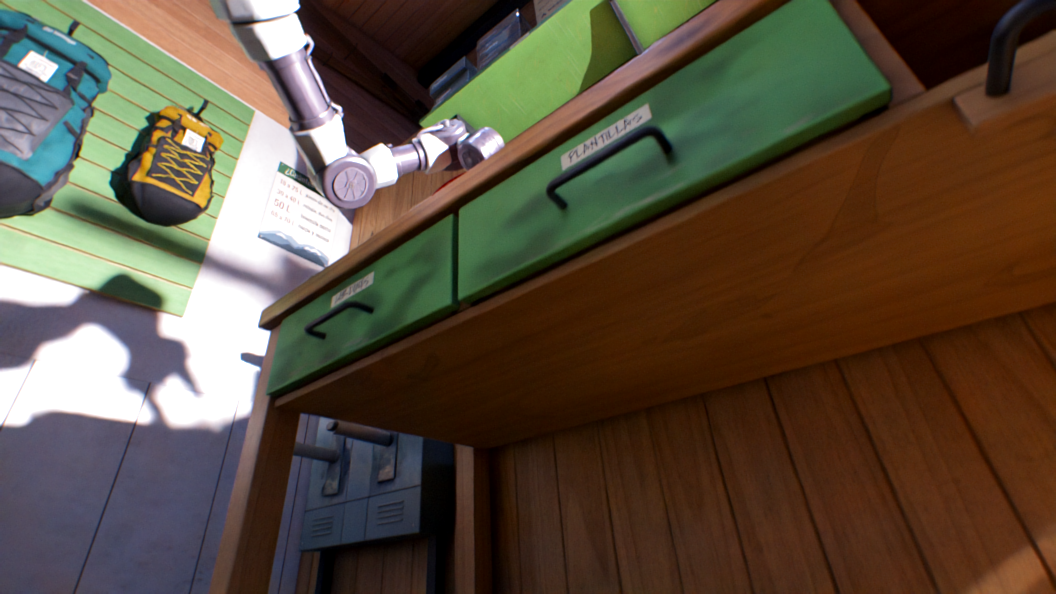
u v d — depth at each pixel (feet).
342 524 4.150
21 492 3.579
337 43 8.629
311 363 2.369
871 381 2.492
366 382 2.356
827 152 1.209
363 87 8.779
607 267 1.596
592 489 3.233
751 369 2.593
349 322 2.286
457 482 3.699
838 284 1.816
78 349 4.147
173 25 6.054
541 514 3.403
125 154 4.973
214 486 4.596
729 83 1.403
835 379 2.595
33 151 3.778
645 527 2.924
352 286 2.403
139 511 4.085
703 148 1.373
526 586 3.266
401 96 9.212
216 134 5.594
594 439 3.365
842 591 2.255
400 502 3.786
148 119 5.300
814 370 2.674
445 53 10.051
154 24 5.853
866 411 2.457
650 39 4.445
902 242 1.590
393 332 2.026
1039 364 2.131
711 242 1.511
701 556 2.676
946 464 2.197
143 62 5.533
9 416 3.670
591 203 1.572
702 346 2.258
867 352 2.551
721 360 2.439
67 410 3.949
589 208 1.569
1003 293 1.987
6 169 3.669
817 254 1.618
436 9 9.289
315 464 4.762
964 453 2.173
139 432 4.280
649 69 1.584
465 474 3.679
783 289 1.819
